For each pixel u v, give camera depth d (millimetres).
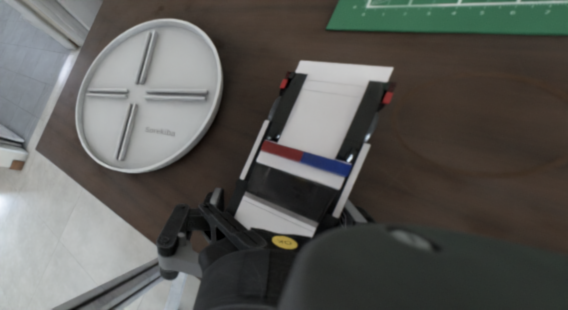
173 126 269
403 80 177
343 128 143
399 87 177
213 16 290
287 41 232
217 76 254
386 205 166
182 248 141
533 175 135
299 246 120
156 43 318
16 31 2522
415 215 157
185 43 290
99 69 376
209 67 262
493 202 141
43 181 1557
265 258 83
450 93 162
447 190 152
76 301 348
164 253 134
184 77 278
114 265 1079
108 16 419
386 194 167
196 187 247
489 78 154
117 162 304
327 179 141
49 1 1363
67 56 1787
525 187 136
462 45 164
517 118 143
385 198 167
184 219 160
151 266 556
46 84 1862
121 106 326
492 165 144
